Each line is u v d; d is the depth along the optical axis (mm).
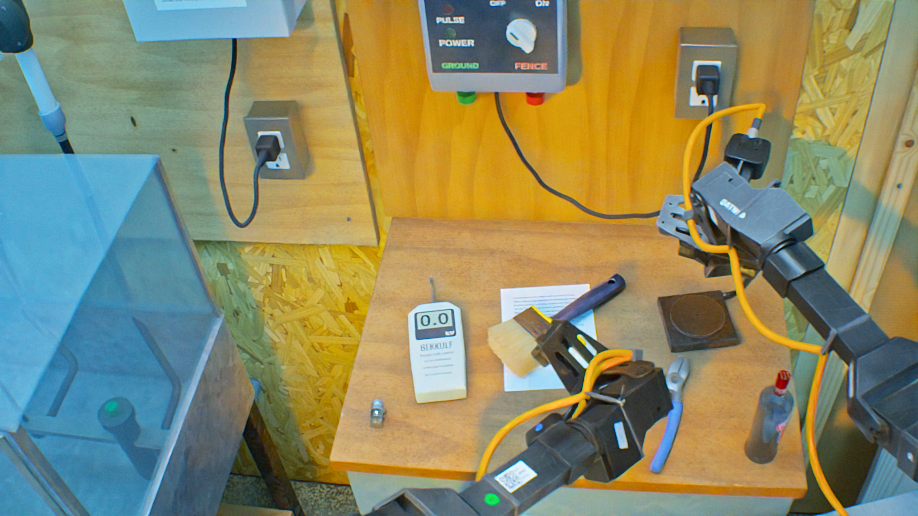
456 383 1138
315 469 2061
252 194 1418
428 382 1143
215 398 1413
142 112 1327
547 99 1210
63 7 1206
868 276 1354
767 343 1165
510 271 1306
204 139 1349
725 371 1141
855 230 1312
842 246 1339
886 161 1213
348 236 1455
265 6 1049
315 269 1555
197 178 1410
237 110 1299
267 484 1776
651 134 1225
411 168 1334
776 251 817
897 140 1173
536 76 1085
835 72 1127
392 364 1205
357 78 1253
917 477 661
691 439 1075
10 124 1384
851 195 1266
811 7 1048
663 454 1050
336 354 1723
